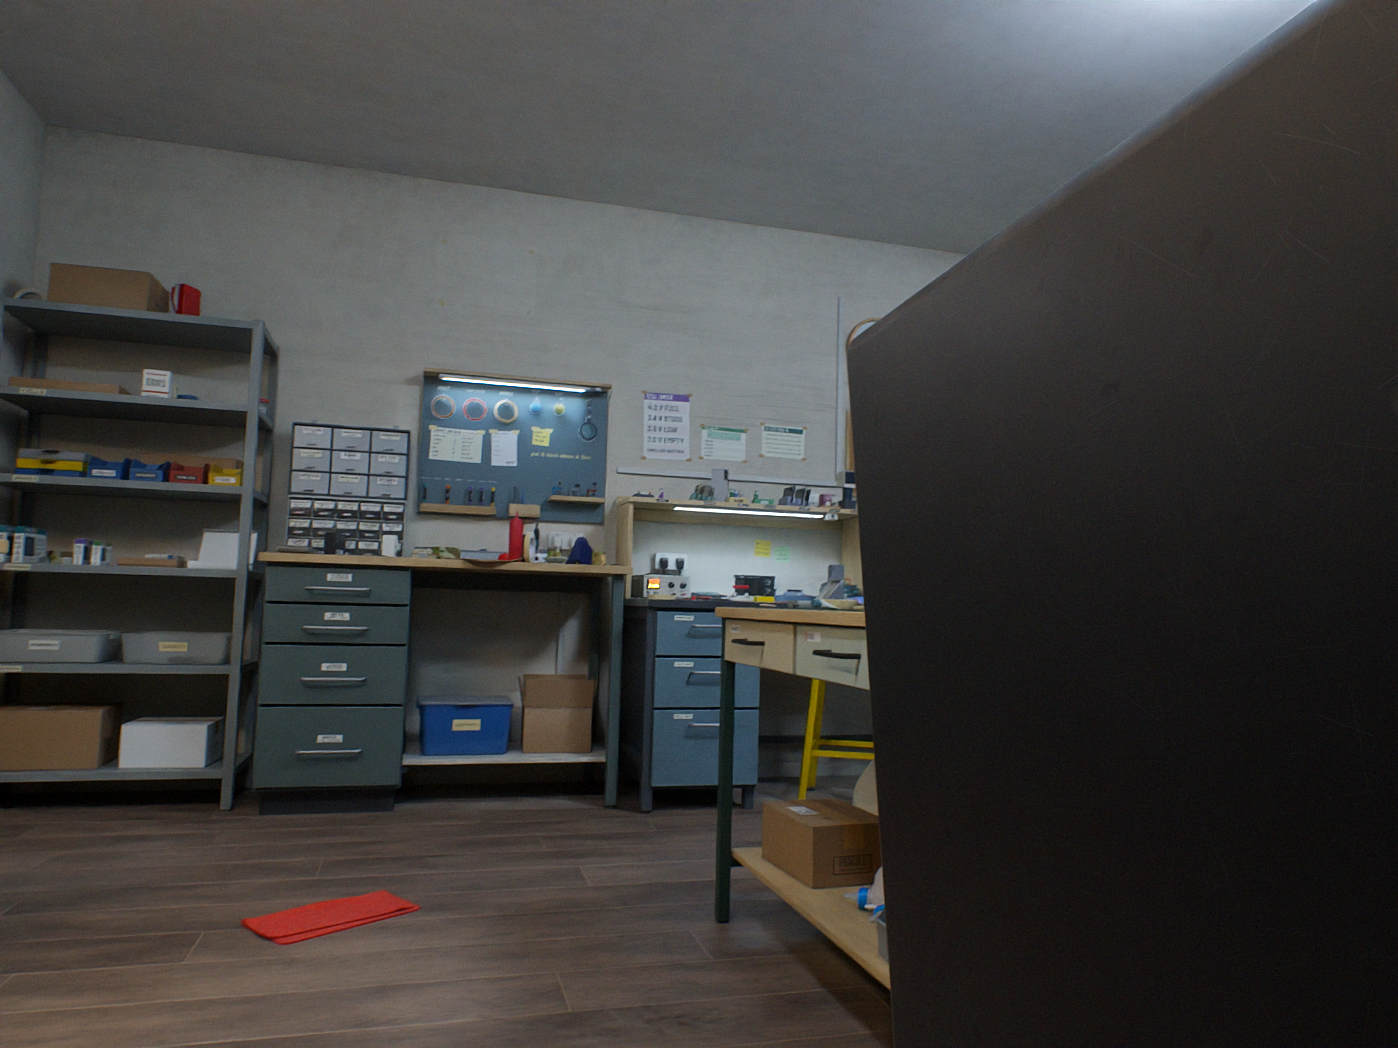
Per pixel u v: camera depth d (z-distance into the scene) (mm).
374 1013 1731
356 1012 1733
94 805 3324
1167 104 3300
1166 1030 218
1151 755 219
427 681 3901
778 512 4084
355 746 3277
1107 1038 240
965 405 297
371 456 3750
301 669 3249
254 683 3706
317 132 3673
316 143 3763
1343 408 166
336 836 2992
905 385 339
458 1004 1779
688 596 3918
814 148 3688
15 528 3219
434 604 3931
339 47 3099
